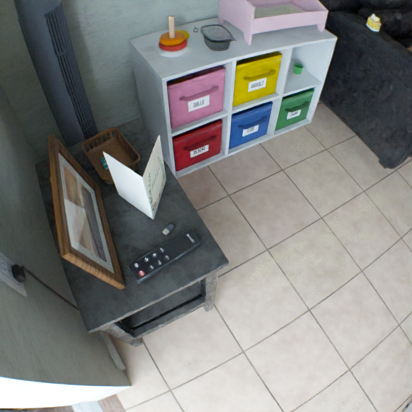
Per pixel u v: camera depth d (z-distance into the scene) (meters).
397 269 1.259
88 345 0.798
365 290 1.211
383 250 1.309
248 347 1.097
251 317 1.158
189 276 0.723
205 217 1.380
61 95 0.919
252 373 1.044
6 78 0.968
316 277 1.244
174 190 0.845
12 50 0.897
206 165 1.521
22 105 1.108
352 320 1.145
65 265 0.723
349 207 1.425
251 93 1.303
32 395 0.453
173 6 1.131
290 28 1.231
